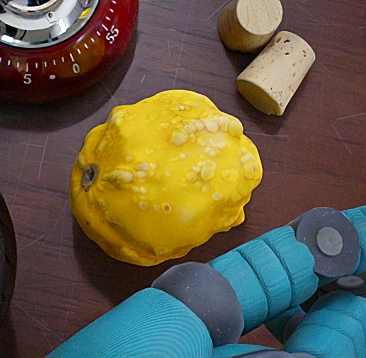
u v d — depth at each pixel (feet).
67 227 1.344
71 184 1.235
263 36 1.309
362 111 1.413
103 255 1.349
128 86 1.367
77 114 1.355
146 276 1.356
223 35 1.372
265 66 1.326
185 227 1.171
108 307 1.346
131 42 1.372
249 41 1.332
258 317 0.710
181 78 1.379
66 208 1.346
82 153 1.222
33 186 1.341
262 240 0.730
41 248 1.338
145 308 0.668
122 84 1.366
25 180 1.340
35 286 1.334
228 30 1.346
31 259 1.335
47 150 1.346
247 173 1.218
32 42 1.213
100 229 1.190
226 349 0.681
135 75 1.370
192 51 1.383
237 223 1.262
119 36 1.272
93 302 1.343
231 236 1.376
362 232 0.757
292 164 1.394
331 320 0.740
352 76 1.414
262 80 1.316
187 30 1.384
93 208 1.190
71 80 1.262
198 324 0.668
